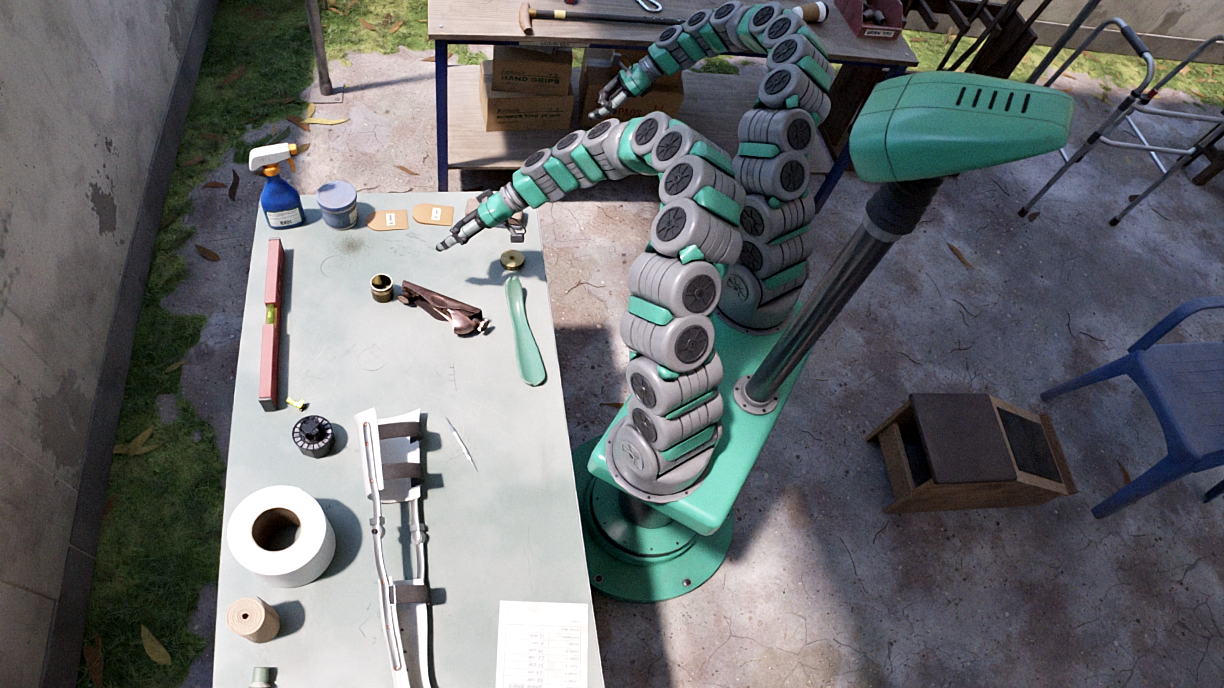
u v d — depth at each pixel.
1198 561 2.325
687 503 1.257
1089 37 2.675
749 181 1.277
